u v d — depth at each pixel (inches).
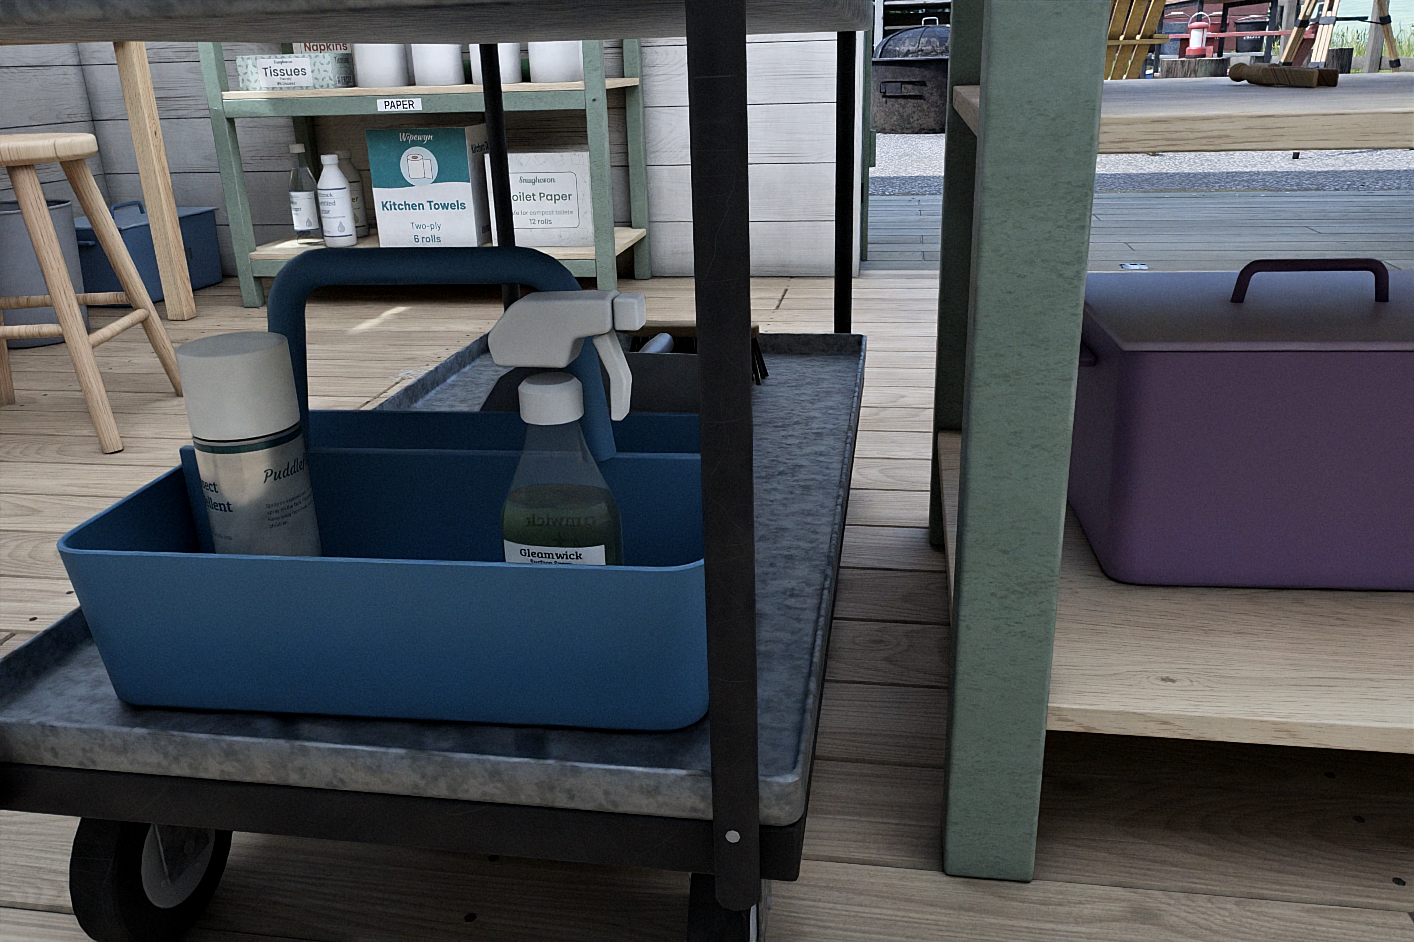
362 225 111.34
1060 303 24.59
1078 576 34.95
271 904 30.19
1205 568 33.59
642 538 27.45
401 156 101.58
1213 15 382.66
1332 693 28.31
